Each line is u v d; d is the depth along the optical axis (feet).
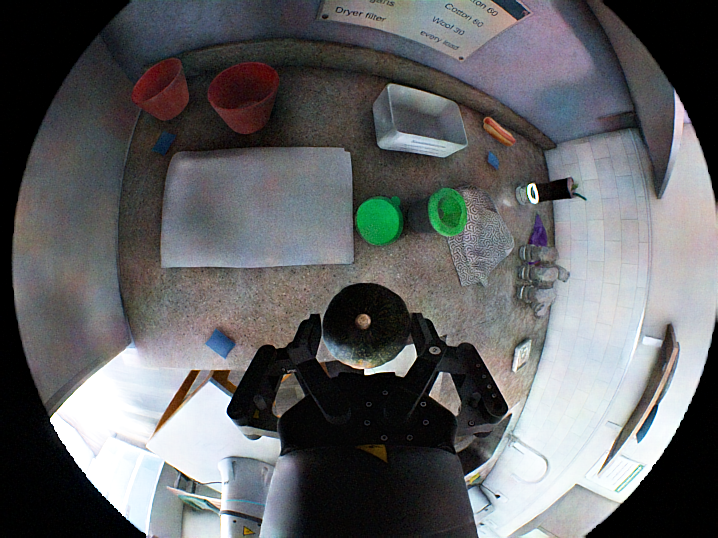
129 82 0.386
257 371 0.332
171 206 0.778
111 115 0.384
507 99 1.287
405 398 0.267
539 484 1.332
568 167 1.728
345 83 1.116
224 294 0.989
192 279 0.919
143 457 1.721
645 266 0.875
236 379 3.607
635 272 1.012
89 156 0.332
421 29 0.717
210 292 0.960
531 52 0.638
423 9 0.548
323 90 1.075
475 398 0.271
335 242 1.106
